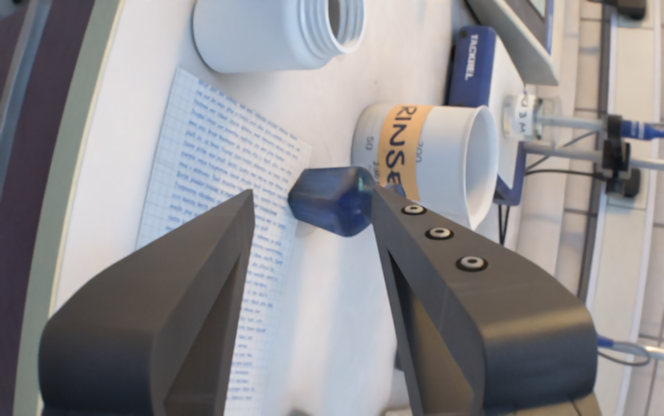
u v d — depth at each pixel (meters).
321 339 0.409
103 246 0.247
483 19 0.584
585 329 0.074
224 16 0.259
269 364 0.360
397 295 0.124
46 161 0.320
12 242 0.334
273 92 0.337
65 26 0.347
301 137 0.365
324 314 0.409
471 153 0.428
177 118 0.276
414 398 0.113
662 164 0.536
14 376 0.304
